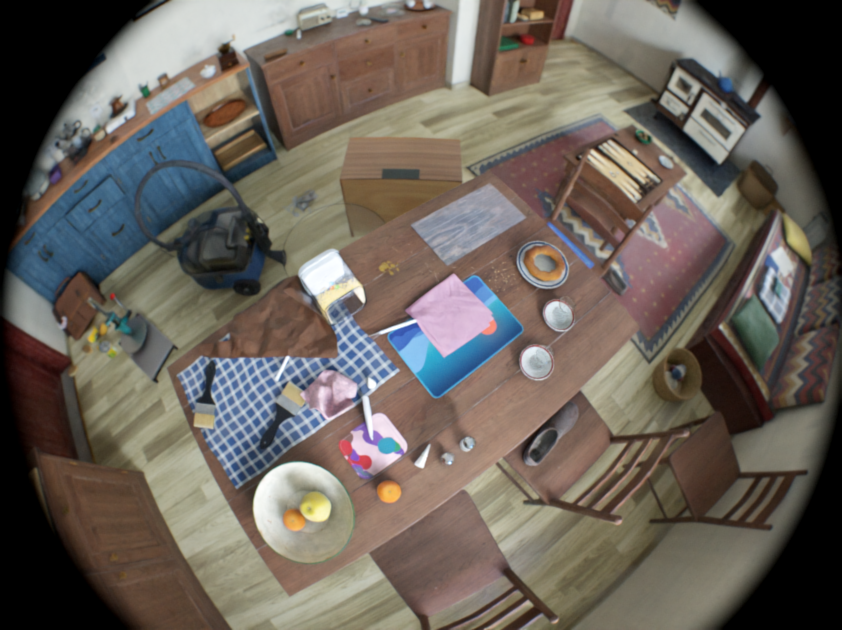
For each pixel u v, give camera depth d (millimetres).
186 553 1431
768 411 1396
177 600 1099
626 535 1548
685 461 1275
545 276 1195
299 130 2385
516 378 1104
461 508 1223
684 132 2921
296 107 2197
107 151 1397
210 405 1024
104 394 1728
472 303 1185
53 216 1357
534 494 1652
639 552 1504
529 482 1261
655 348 1954
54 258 1542
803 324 1464
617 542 1536
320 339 1128
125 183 1671
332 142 2517
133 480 1429
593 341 1156
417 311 1160
